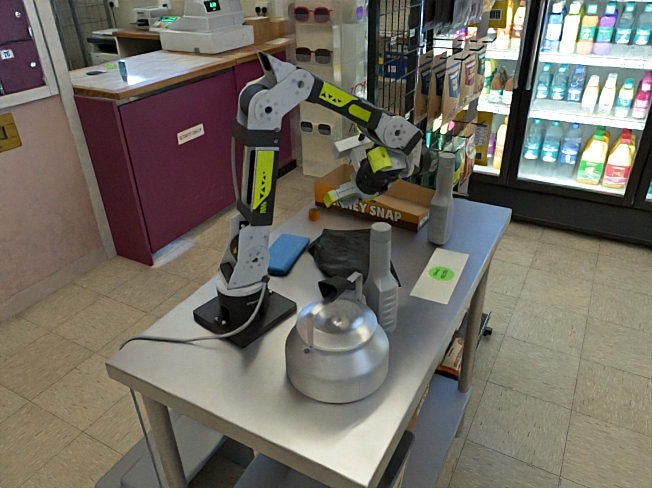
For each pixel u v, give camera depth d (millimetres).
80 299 2477
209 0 2969
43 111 2295
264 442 727
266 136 796
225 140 3027
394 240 1199
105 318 2344
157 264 2737
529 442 1710
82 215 2598
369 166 942
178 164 2730
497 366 2020
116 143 2393
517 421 1786
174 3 4312
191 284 2566
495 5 1614
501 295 2425
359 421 745
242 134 798
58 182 2439
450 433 1487
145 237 2637
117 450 1722
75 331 2269
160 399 826
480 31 1664
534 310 2320
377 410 762
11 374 2045
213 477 1625
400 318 948
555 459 1652
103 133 2406
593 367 2003
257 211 846
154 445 1428
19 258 2353
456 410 1560
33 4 2140
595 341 2132
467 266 1095
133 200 2531
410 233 1226
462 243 1180
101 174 2562
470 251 1148
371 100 1414
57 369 2064
